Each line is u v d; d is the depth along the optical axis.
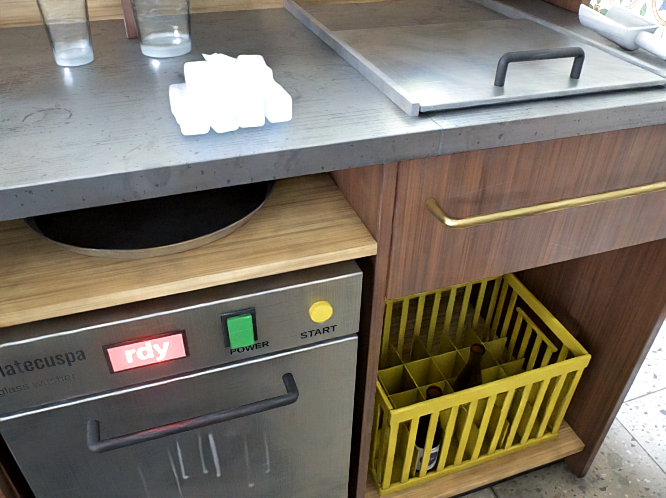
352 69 0.729
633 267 0.994
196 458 0.767
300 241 0.672
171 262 0.634
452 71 0.697
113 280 0.606
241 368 0.696
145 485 0.764
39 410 0.629
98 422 0.665
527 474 1.259
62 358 0.602
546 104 0.647
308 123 0.587
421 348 1.305
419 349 1.317
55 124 0.575
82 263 0.629
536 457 1.181
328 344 0.725
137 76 0.694
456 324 1.506
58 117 0.589
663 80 0.699
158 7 0.928
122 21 0.903
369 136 0.564
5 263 0.626
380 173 0.625
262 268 0.636
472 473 1.149
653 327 0.975
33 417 0.630
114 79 0.684
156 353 0.638
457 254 0.722
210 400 0.710
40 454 0.666
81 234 0.668
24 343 0.575
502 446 1.195
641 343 1.007
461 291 1.599
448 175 0.643
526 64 0.727
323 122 0.590
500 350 1.341
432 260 0.713
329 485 0.921
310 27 0.875
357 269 0.682
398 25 0.911
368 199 0.675
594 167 0.716
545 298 1.252
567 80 0.682
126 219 0.696
